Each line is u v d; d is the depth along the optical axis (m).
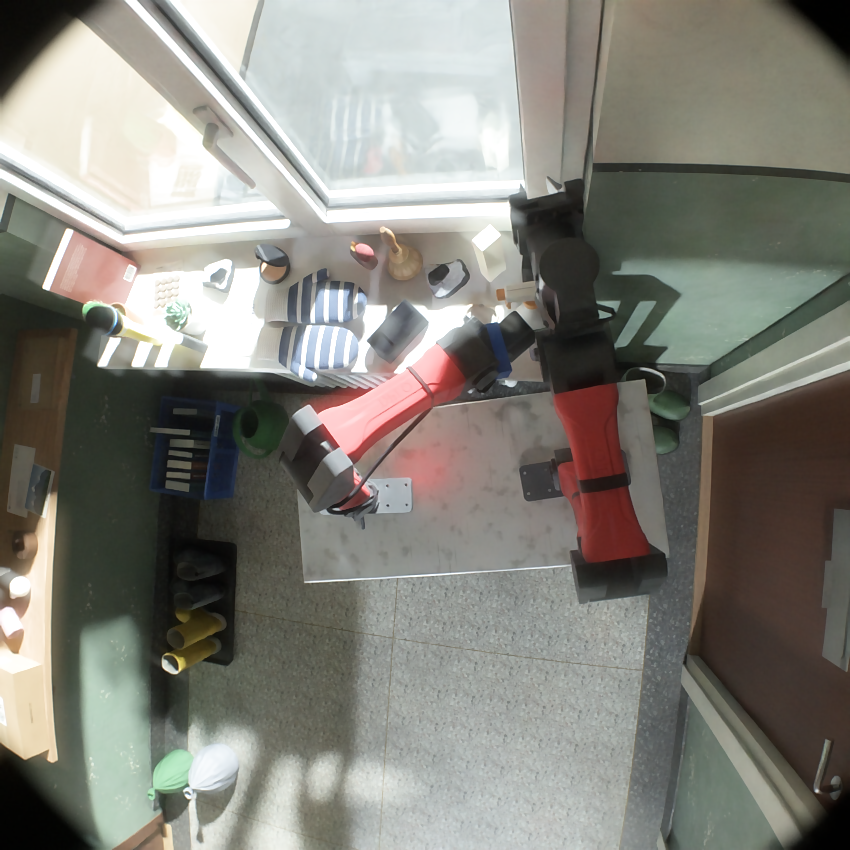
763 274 0.912
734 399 1.452
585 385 0.514
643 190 0.684
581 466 0.491
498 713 1.820
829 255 0.792
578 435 0.493
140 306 1.195
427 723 1.870
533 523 0.909
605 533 0.477
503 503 0.924
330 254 1.093
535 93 0.587
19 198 0.917
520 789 1.771
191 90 0.600
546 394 0.927
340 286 1.059
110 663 1.824
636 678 1.731
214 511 2.153
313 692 1.978
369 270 1.069
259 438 1.946
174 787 1.897
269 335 1.082
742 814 1.047
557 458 0.766
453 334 0.615
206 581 2.092
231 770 1.943
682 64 0.443
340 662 1.967
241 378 2.189
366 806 1.884
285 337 1.072
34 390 1.337
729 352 1.504
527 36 0.497
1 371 1.367
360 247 0.965
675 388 1.805
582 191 0.504
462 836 1.794
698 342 1.430
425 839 1.821
